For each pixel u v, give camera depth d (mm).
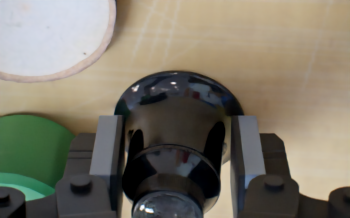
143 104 282
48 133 288
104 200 233
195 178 263
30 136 285
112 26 267
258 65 280
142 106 282
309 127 291
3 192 232
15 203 231
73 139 273
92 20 266
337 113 288
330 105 286
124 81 285
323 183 303
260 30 273
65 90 288
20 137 284
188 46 277
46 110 293
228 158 297
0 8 265
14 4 264
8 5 264
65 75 276
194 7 270
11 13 266
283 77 282
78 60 273
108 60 281
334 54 276
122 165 273
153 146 267
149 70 283
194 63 280
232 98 285
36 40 270
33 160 278
